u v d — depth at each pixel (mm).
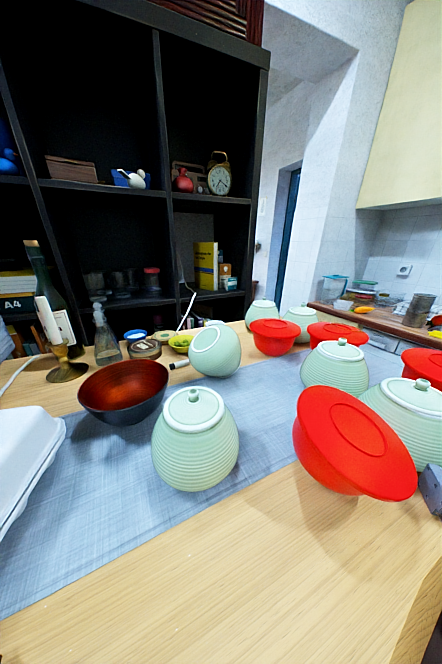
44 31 542
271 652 173
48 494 275
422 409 273
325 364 400
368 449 238
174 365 532
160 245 911
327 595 200
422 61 1099
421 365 394
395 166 1273
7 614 188
